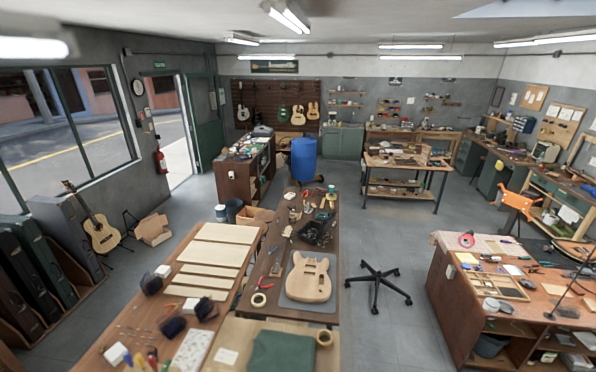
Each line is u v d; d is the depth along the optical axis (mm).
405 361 2258
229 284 1915
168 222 4164
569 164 3812
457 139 6108
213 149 6195
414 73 5919
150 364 1278
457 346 2214
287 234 2447
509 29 3169
